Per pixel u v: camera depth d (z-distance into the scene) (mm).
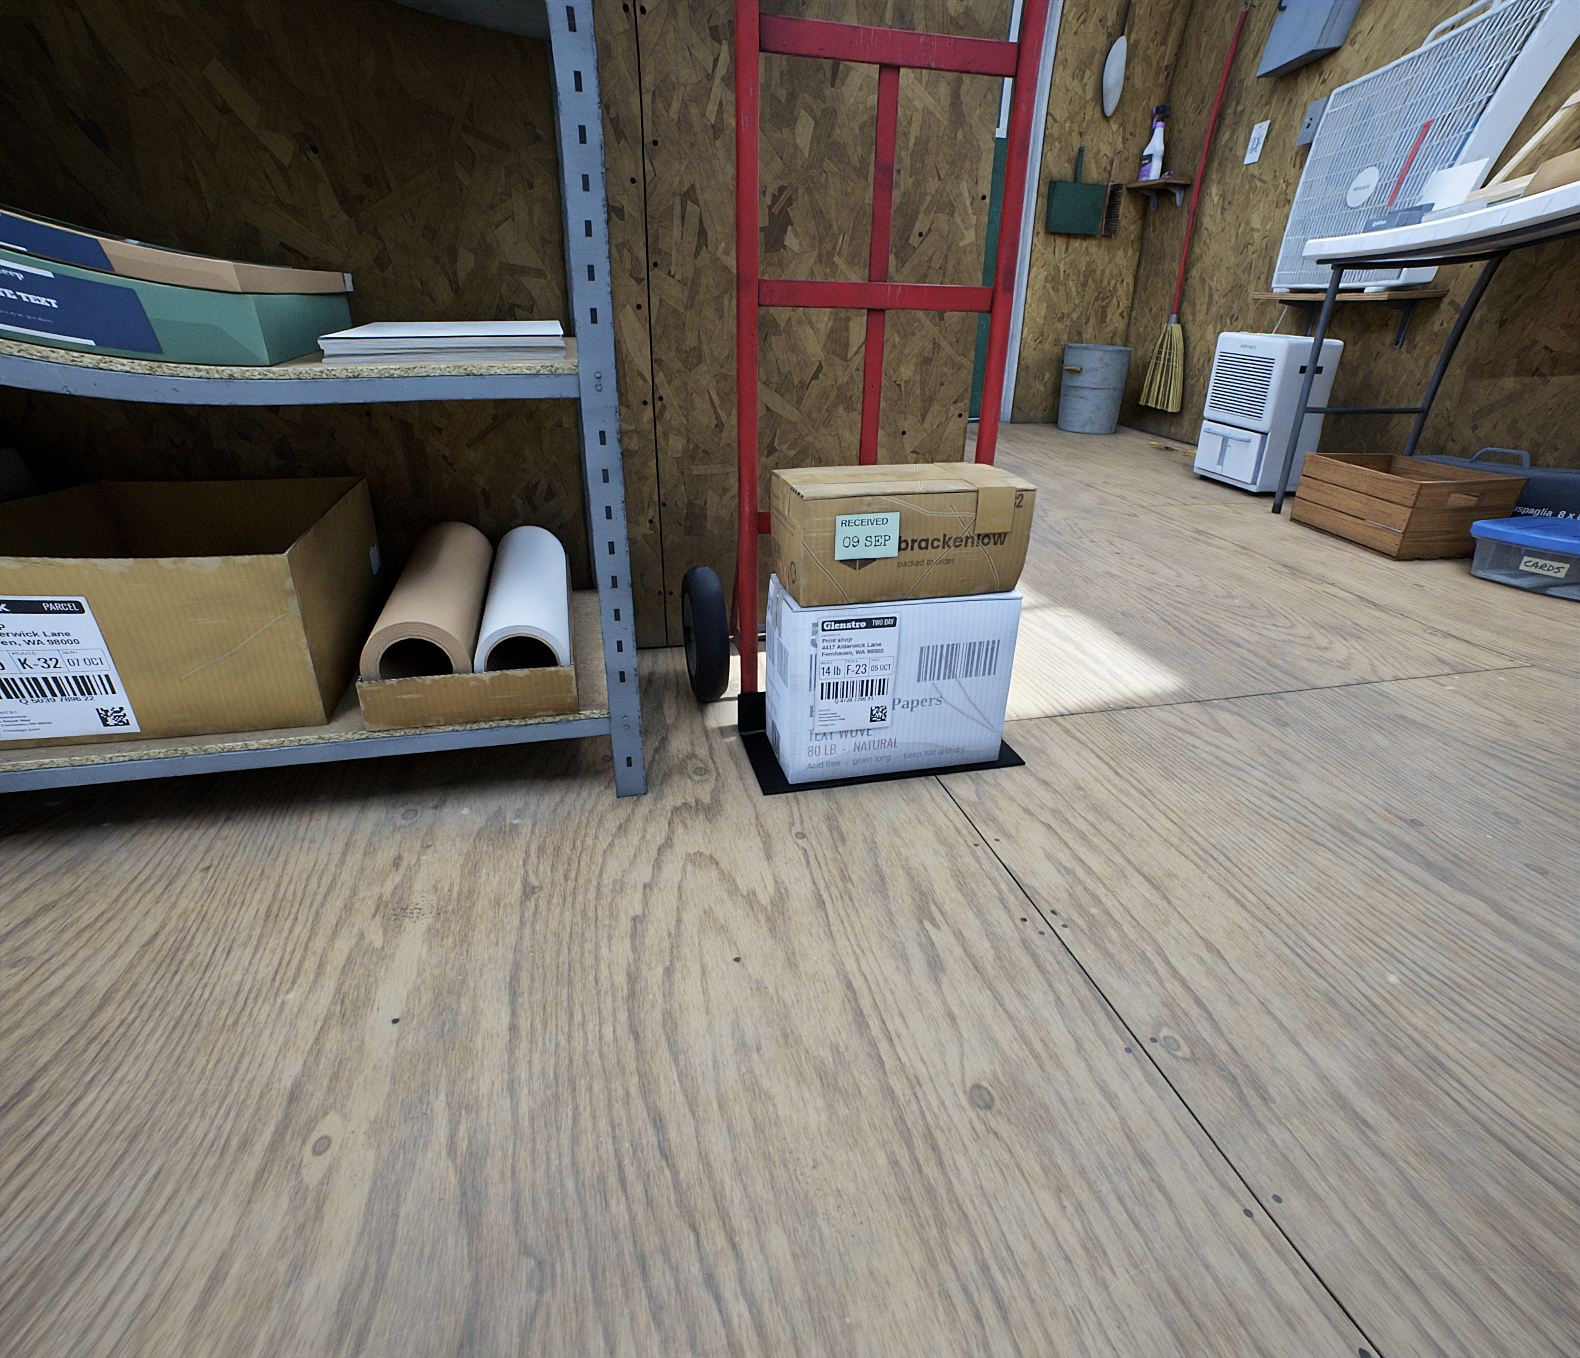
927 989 777
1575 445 2306
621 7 1073
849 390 1364
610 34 1081
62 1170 614
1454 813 1067
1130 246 3839
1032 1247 564
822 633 988
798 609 969
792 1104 664
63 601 824
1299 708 1333
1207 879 934
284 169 1061
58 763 866
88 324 728
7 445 1067
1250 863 962
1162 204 3678
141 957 780
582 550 1367
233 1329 522
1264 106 3146
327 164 1067
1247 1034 736
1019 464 3125
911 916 866
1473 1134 659
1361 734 1258
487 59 1062
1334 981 795
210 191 1057
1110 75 3438
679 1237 564
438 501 1278
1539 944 854
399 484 1253
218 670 886
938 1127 648
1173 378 3665
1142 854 973
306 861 915
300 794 1032
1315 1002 770
